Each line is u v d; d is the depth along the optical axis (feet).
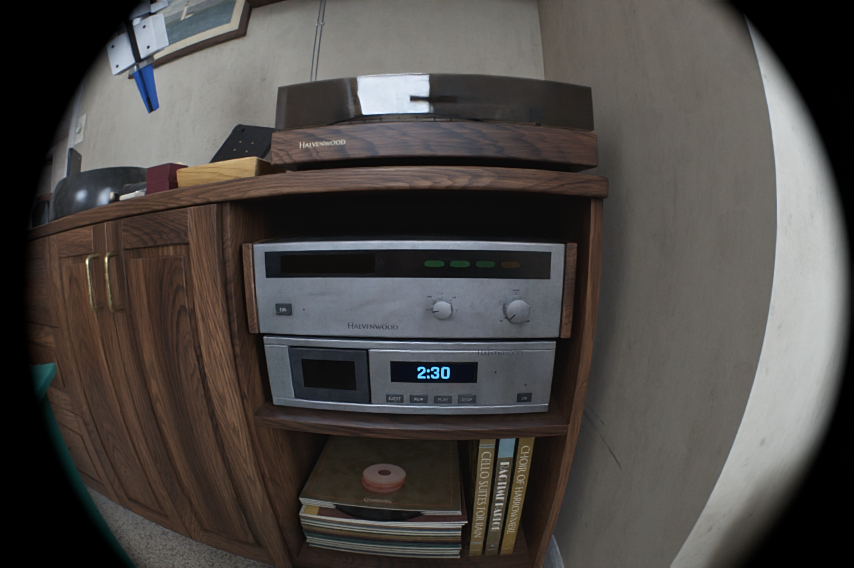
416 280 1.591
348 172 1.374
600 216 1.462
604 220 1.802
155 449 1.683
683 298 1.108
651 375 1.309
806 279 0.646
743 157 0.718
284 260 1.572
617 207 1.636
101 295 1.484
